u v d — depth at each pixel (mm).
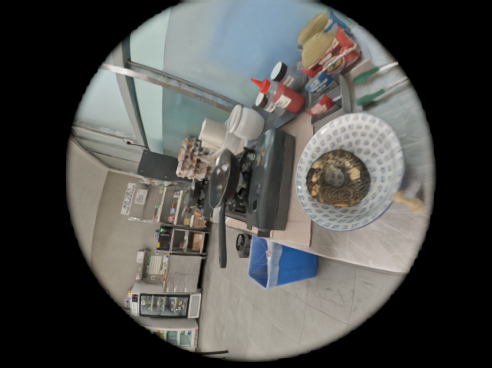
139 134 1377
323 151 354
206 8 2851
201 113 1333
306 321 1157
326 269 1159
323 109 369
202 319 3216
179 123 1407
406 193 229
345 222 257
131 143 1588
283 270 1062
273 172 446
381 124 226
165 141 4296
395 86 268
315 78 387
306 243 383
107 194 3450
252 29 650
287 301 1395
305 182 361
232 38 685
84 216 2676
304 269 1161
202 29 3362
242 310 1986
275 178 447
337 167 301
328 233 343
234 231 2784
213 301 2900
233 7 587
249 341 1676
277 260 1042
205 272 3705
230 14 605
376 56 310
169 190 4150
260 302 1721
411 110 237
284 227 442
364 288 880
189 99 1286
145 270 3551
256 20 626
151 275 3590
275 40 694
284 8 630
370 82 321
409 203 179
